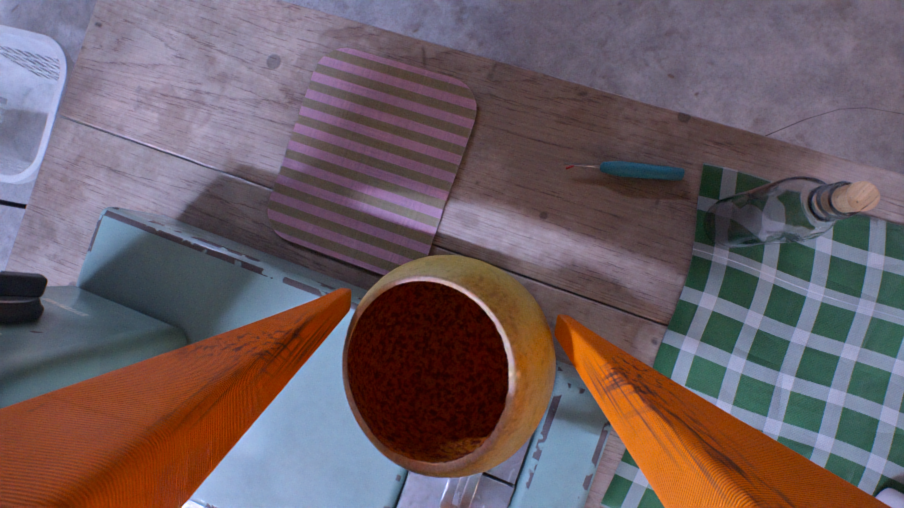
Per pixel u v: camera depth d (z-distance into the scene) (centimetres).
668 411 6.2
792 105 97.1
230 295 25.5
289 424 24.8
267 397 6.9
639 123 28.9
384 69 31.0
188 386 5.2
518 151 29.9
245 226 32.2
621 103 29.1
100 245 26.7
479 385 14.8
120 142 33.8
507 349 9.6
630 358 8.6
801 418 26.9
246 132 32.5
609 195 29.0
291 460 24.7
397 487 24.0
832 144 95.8
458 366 15.5
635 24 102.1
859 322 26.7
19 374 15.6
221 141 32.7
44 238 34.3
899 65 94.7
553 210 29.4
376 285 11.6
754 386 27.3
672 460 5.7
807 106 96.7
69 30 121.6
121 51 34.1
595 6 103.5
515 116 30.0
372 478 24.0
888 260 26.6
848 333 26.8
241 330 7.5
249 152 32.4
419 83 30.6
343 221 31.0
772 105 97.7
